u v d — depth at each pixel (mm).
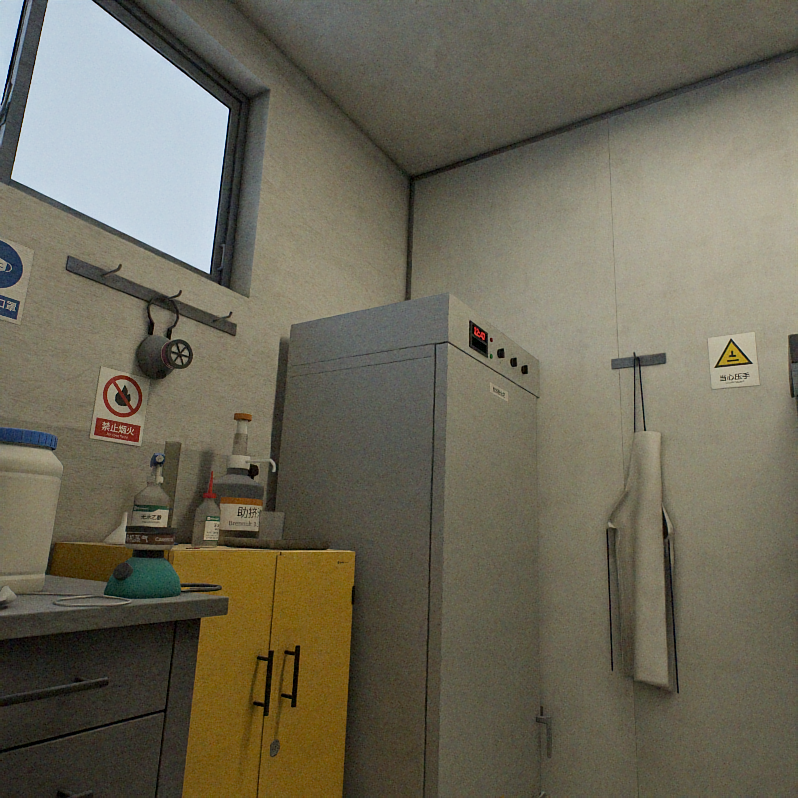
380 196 2861
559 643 2241
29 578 961
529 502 2240
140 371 1689
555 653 2241
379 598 1728
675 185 2372
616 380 2334
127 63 1892
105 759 858
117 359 1633
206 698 1247
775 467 1992
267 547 1500
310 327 2108
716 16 2111
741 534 2004
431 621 1626
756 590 1948
